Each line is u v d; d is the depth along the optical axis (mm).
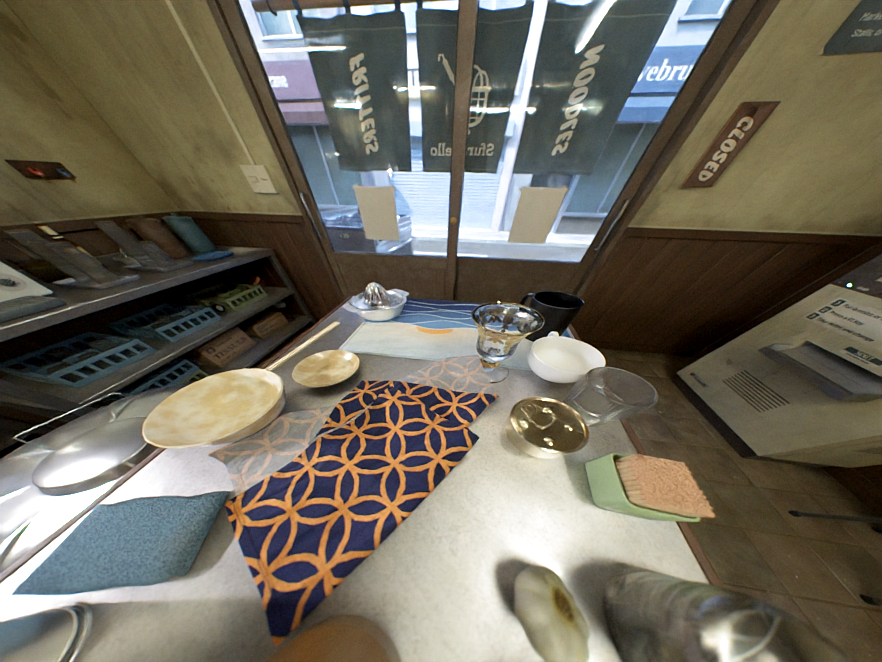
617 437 262
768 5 602
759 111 732
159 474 222
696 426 1196
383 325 457
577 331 1652
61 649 132
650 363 1620
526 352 391
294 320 1798
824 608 681
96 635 143
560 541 185
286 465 228
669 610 120
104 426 408
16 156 830
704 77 734
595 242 1188
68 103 912
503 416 284
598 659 139
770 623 105
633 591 144
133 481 216
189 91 888
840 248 1020
